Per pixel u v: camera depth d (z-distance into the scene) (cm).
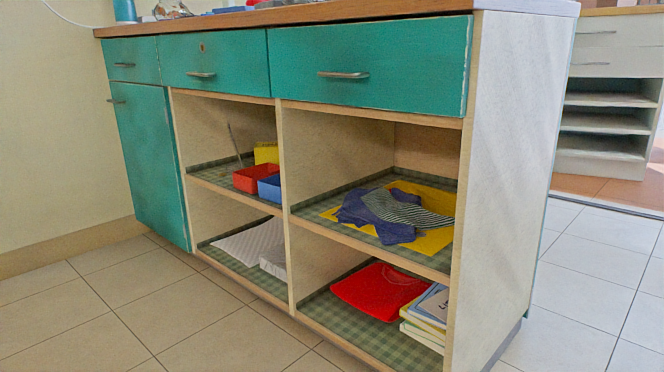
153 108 136.0
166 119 130.2
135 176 163.8
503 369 102.1
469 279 75.3
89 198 163.4
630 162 231.7
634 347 108.5
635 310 123.0
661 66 209.0
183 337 116.0
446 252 82.2
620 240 165.3
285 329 118.2
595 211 193.2
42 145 148.2
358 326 105.1
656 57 208.8
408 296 111.6
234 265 135.7
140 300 133.6
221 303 130.9
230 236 156.0
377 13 65.3
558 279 139.5
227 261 138.4
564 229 175.8
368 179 124.6
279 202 108.7
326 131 106.4
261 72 91.9
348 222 96.0
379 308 106.9
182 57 114.4
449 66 60.9
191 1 177.0
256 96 98.9
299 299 112.5
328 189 111.8
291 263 107.1
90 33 152.0
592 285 135.8
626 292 131.7
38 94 144.3
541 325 117.4
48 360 109.0
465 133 63.9
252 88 95.8
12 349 113.4
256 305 129.4
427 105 65.1
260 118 156.3
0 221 143.9
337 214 101.5
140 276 147.6
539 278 140.4
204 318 123.9
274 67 88.4
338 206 106.5
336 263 121.5
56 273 151.1
